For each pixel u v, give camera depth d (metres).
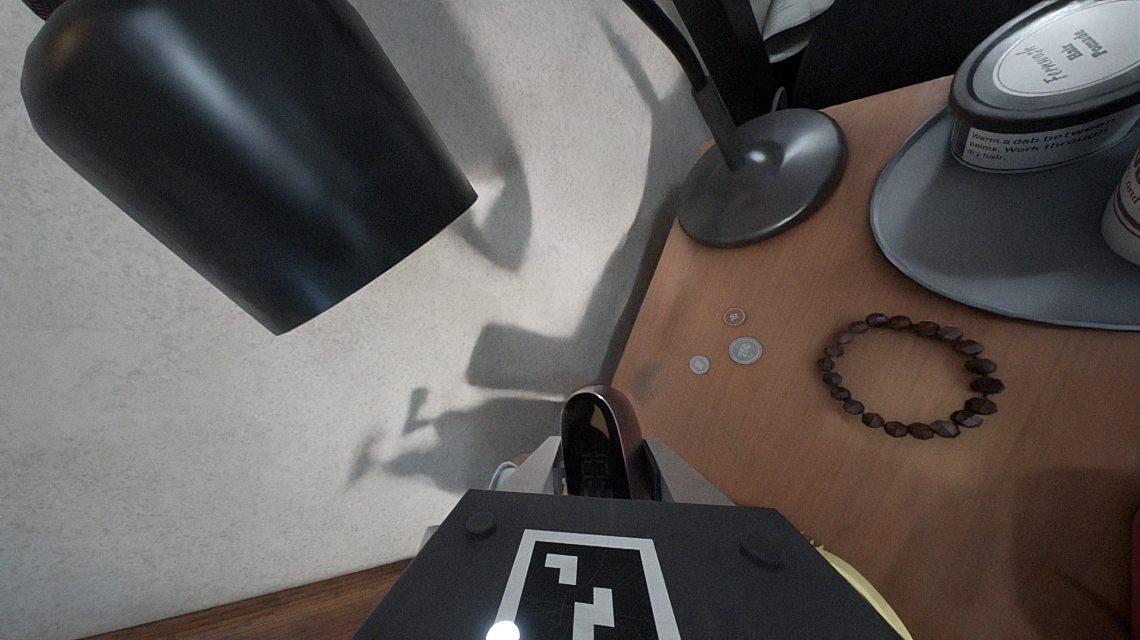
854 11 0.323
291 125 0.070
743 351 0.235
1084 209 0.130
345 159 0.078
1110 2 0.108
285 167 0.072
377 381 0.256
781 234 0.233
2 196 0.130
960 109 0.136
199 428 0.196
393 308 0.247
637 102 0.331
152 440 0.184
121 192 0.070
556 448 0.130
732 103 0.369
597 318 0.397
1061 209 0.135
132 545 0.192
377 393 0.259
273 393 0.215
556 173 0.298
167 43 0.057
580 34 0.270
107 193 0.073
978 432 0.143
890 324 0.171
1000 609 0.127
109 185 0.070
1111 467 0.115
